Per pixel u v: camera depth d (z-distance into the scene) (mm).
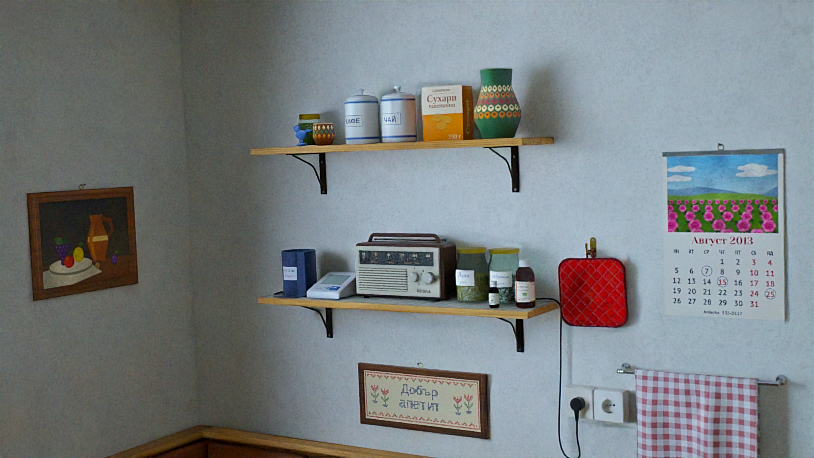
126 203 3383
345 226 3301
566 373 2951
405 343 3221
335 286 3158
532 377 3006
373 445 3314
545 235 2950
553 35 2889
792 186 2595
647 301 2811
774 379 2655
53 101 3151
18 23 3044
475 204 3056
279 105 3397
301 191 3380
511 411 3050
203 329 3648
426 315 3174
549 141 2884
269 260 3471
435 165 3115
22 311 3064
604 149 2839
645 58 2760
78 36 3228
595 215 2868
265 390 3525
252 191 3485
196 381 3676
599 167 2851
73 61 3213
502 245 3022
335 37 3263
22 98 3058
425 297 3034
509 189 2996
